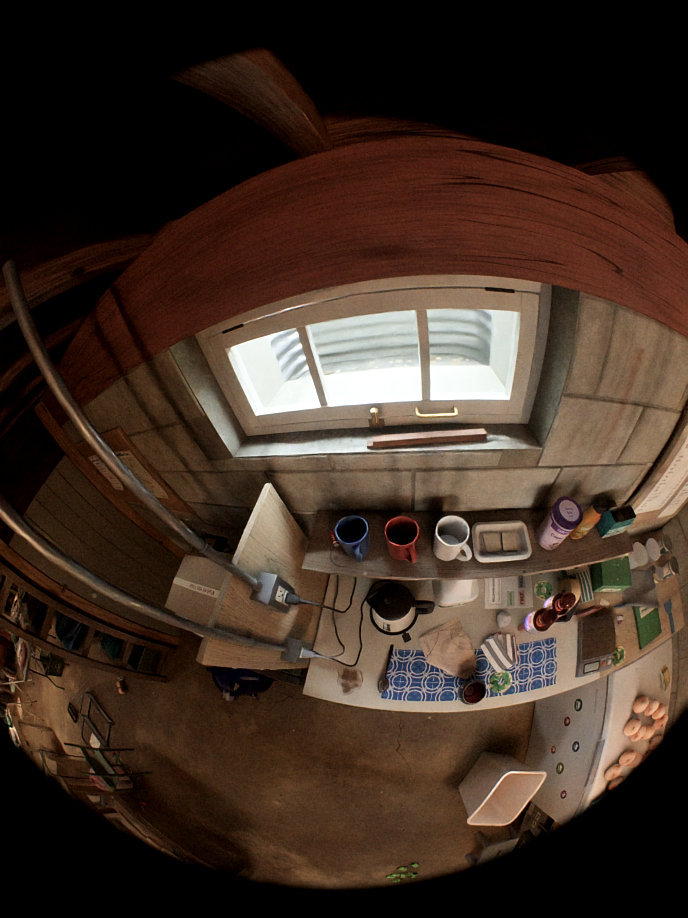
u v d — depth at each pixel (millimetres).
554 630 516
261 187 180
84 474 1008
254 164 169
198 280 300
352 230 229
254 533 498
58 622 699
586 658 348
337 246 250
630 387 233
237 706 1114
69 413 143
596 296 172
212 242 248
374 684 603
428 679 571
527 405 452
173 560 1697
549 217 121
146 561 1431
